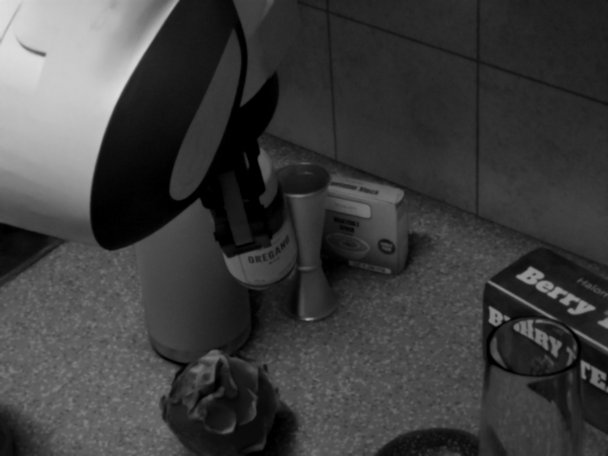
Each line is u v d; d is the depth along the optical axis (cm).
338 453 113.1
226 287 117.6
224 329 119.5
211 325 118.7
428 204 136.7
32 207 58.8
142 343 124.1
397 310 125.5
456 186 134.6
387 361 120.7
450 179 134.6
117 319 126.7
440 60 128.5
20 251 133.7
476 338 122.2
